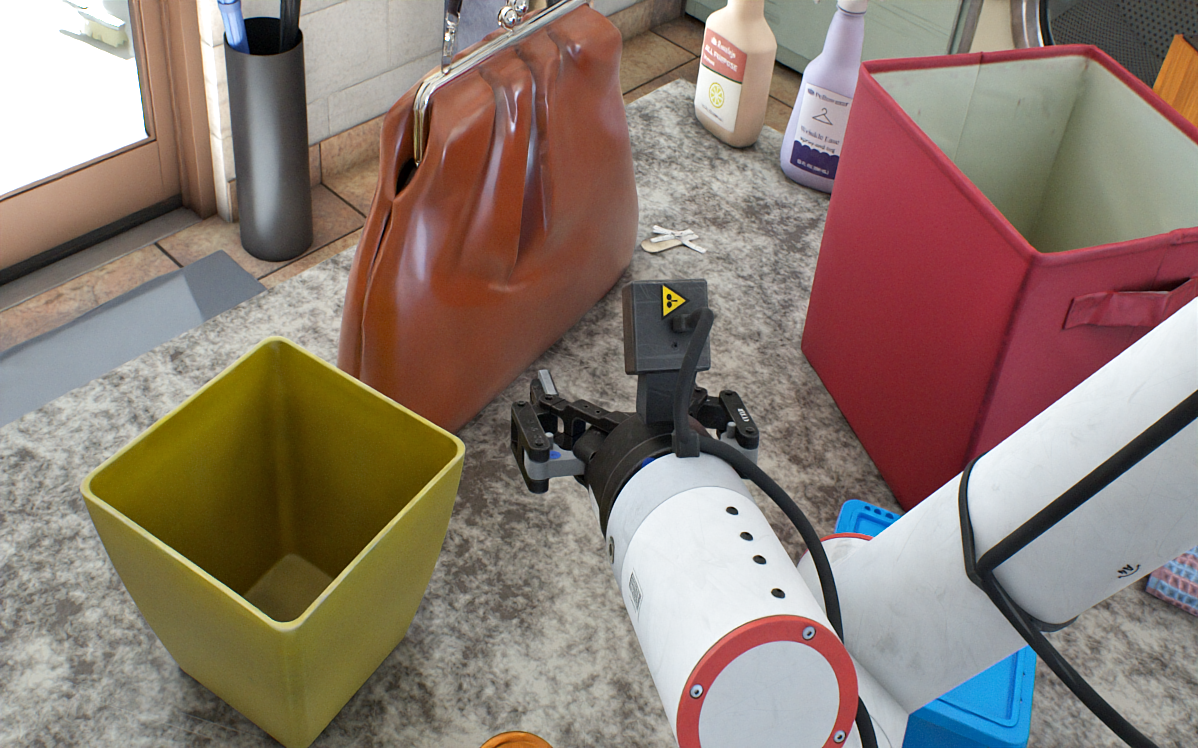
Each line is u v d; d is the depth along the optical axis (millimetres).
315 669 775
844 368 1161
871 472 1127
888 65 1087
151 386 1107
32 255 2657
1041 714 949
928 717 830
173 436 849
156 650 904
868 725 552
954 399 994
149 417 1078
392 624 878
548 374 747
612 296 1280
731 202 1439
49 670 882
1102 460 498
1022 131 1186
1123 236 1145
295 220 2767
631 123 1550
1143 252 920
